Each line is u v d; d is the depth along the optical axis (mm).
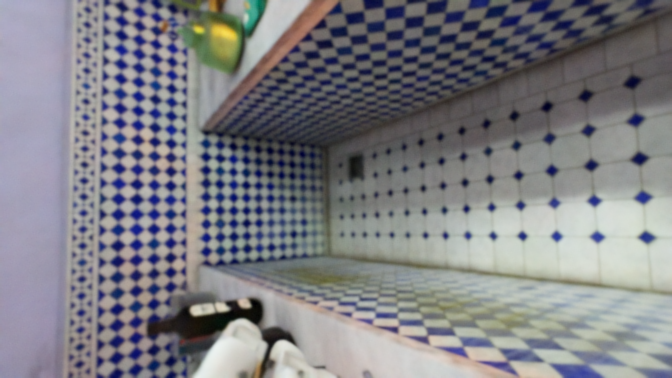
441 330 591
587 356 459
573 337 532
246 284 1060
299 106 1411
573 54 996
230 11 1252
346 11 784
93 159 1419
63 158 1374
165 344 1526
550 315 657
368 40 915
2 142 1277
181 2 1638
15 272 1271
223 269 1560
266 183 1885
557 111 1031
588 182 960
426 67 1084
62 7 1416
